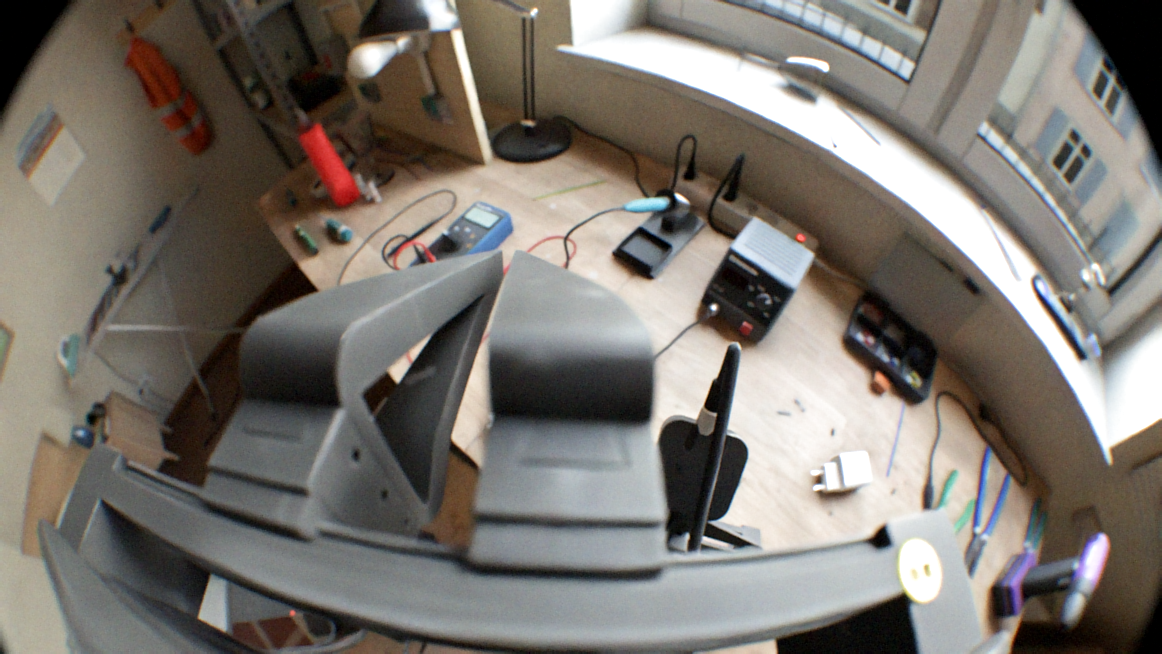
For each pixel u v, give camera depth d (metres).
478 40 0.647
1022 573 0.242
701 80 0.464
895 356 0.459
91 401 0.902
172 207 0.910
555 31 0.531
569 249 0.566
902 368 0.438
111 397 0.994
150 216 0.895
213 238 1.276
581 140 0.689
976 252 0.315
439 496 0.081
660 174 0.632
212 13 0.451
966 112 0.279
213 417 1.451
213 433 1.435
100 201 0.600
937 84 0.289
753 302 0.450
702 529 0.171
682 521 0.202
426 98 0.562
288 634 1.063
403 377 0.083
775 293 0.431
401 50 0.430
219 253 1.351
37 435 0.528
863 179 0.381
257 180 1.311
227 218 1.287
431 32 0.366
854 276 0.537
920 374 0.441
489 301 0.102
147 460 1.146
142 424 1.180
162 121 0.661
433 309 0.067
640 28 0.591
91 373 0.868
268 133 1.178
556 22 0.510
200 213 1.137
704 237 0.564
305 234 0.629
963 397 0.424
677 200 0.483
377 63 0.411
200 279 1.322
